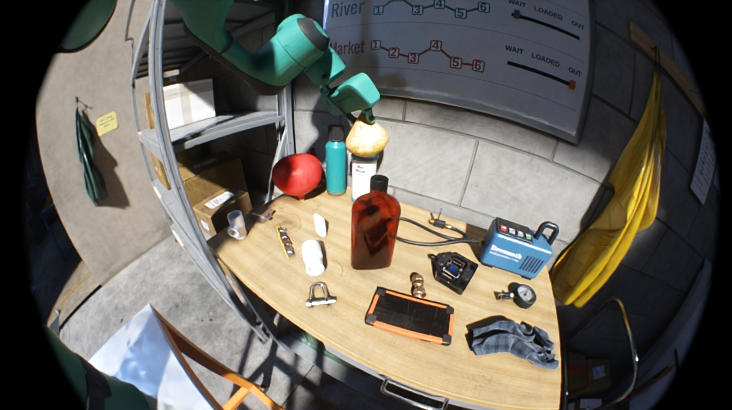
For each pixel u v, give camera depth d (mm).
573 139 351
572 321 546
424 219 620
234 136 1026
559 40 254
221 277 620
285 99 673
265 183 1062
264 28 608
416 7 381
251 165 1058
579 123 325
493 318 333
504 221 441
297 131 784
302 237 512
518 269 412
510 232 402
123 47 461
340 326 321
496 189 536
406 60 474
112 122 678
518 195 508
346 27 487
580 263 438
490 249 430
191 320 902
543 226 370
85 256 544
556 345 250
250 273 393
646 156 182
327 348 393
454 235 560
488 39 351
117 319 594
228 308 1062
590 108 295
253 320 819
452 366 259
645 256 279
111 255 846
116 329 528
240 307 732
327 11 477
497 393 203
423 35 418
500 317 333
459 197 604
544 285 391
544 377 202
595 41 194
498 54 360
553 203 459
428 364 265
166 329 249
